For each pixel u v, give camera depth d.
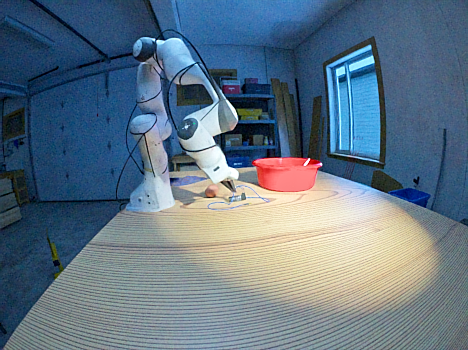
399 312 0.185
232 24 2.557
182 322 0.256
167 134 0.829
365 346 0.155
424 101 1.036
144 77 0.686
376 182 1.832
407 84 1.188
